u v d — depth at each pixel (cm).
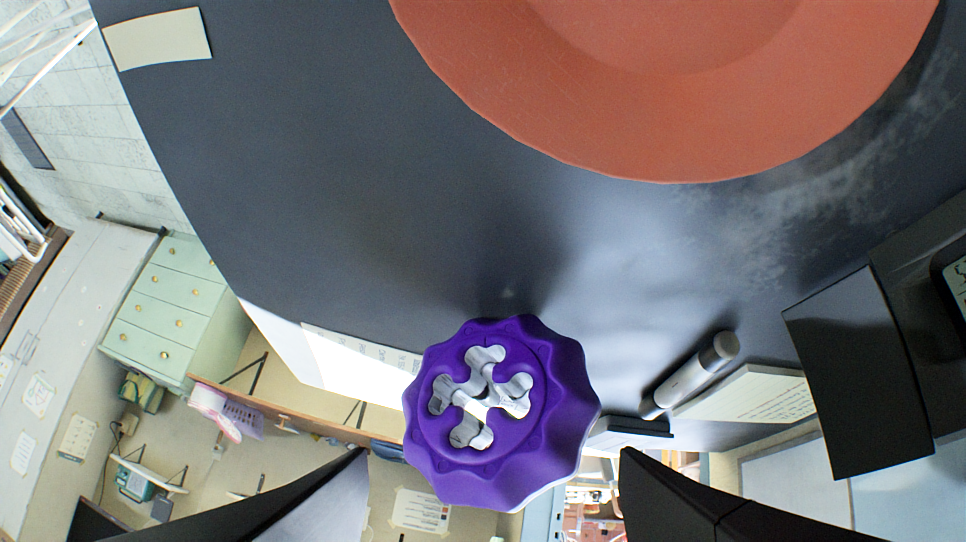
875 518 18.0
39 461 90.3
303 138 12.2
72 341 124.6
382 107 10.9
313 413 178.9
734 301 15.9
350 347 27.5
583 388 15.3
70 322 129.0
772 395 23.1
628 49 7.9
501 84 8.3
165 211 164.1
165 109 11.2
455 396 19.3
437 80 9.9
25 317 121.1
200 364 148.6
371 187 13.9
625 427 31.2
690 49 7.5
